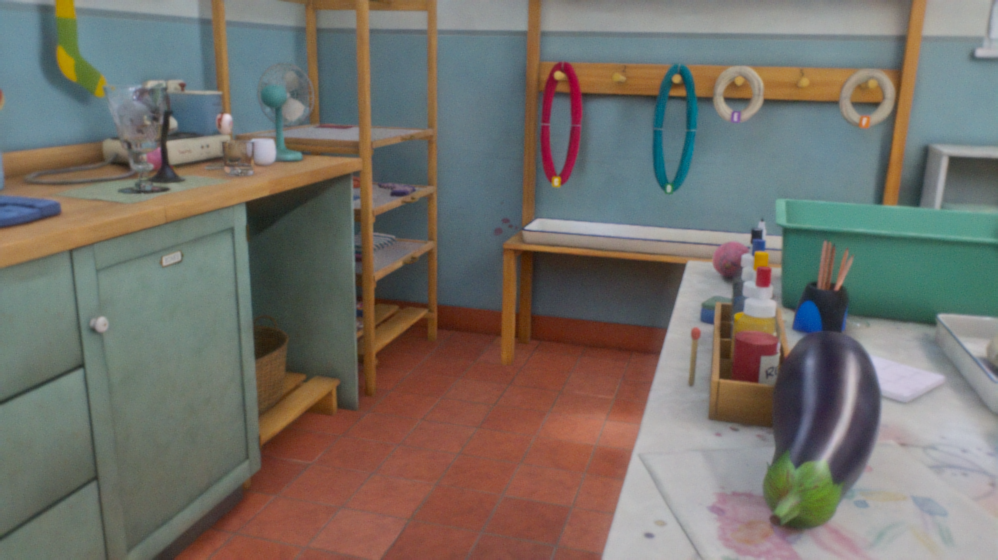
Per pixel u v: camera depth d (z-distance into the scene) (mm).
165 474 1916
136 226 1716
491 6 3427
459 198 3675
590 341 3662
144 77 2660
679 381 1084
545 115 3303
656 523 748
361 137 2826
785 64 3171
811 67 3149
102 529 1728
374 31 3593
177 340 1913
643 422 959
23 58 2207
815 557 700
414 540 2166
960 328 1265
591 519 2284
